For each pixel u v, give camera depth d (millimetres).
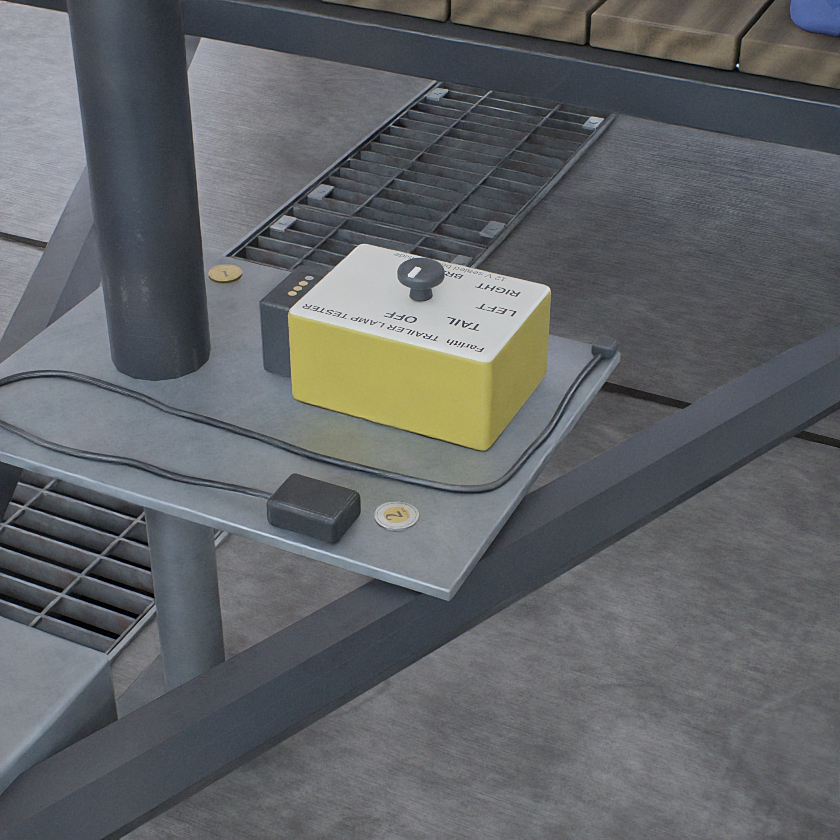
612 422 1788
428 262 1085
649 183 2286
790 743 1381
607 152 2372
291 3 1667
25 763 856
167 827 1308
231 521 1010
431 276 1070
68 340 1190
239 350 1178
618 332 1948
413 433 1089
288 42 1674
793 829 1302
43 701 878
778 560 1586
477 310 1077
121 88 1020
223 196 2254
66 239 1351
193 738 883
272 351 1138
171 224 1083
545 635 1497
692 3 1563
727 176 2303
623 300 2012
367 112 2494
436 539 994
